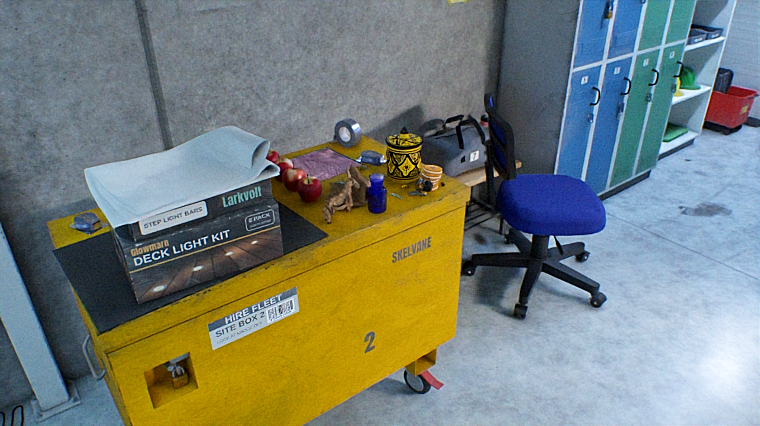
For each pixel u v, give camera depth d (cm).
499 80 308.2
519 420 202.3
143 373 136.9
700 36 369.1
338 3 229.0
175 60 197.6
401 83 266.8
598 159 321.7
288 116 235.5
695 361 226.6
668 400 209.0
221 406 147.1
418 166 175.0
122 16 181.3
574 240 310.1
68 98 180.9
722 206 342.8
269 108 228.4
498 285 274.5
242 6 204.8
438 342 200.0
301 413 168.5
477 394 213.5
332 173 183.6
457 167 274.5
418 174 176.5
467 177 281.5
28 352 193.1
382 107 265.3
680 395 211.0
